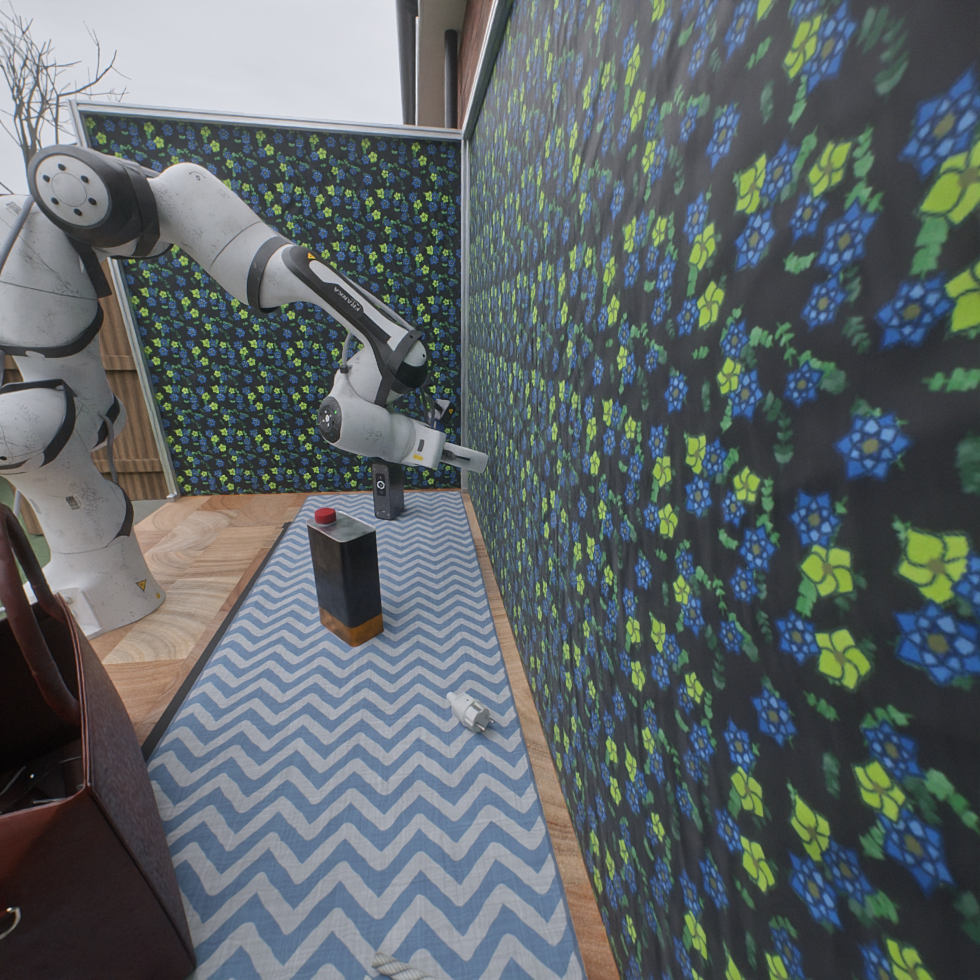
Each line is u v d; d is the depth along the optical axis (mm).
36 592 410
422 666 680
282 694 624
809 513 167
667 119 250
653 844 295
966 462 119
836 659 159
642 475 293
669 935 279
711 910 235
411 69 2827
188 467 1274
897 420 136
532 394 566
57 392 654
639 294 288
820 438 162
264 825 462
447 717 593
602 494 358
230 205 602
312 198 1077
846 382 151
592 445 376
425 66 2605
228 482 1306
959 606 121
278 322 1167
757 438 192
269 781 506
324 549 681
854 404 149
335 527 688
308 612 800
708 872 237
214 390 1207
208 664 674
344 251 1127
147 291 1102
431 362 1257
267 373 1209
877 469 142
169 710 596
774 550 185
